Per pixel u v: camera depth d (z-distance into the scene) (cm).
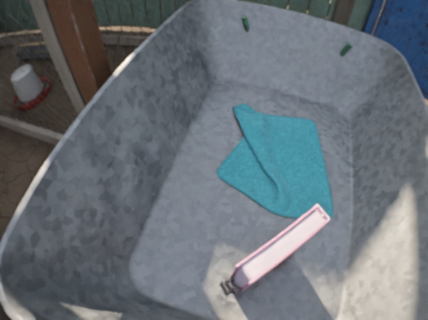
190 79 61.4
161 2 133.2
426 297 23.7
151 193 49.7
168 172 54.4
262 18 61.2
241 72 71.3
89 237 35.8
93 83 53.9
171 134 55.3
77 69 51.2
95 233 37.0
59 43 45.9
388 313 28.5
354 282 39.1
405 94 45.6
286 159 56.9
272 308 39.3
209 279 42.4
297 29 60.2
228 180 53.7
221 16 63.8
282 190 50.5
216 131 61.6
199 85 65.4
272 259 27.6
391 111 48.9
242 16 60.6
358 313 34.1
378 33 102.2
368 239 41.3
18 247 24.7
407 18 88.4
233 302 40.0
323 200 51.1
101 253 37.8
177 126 57.2
